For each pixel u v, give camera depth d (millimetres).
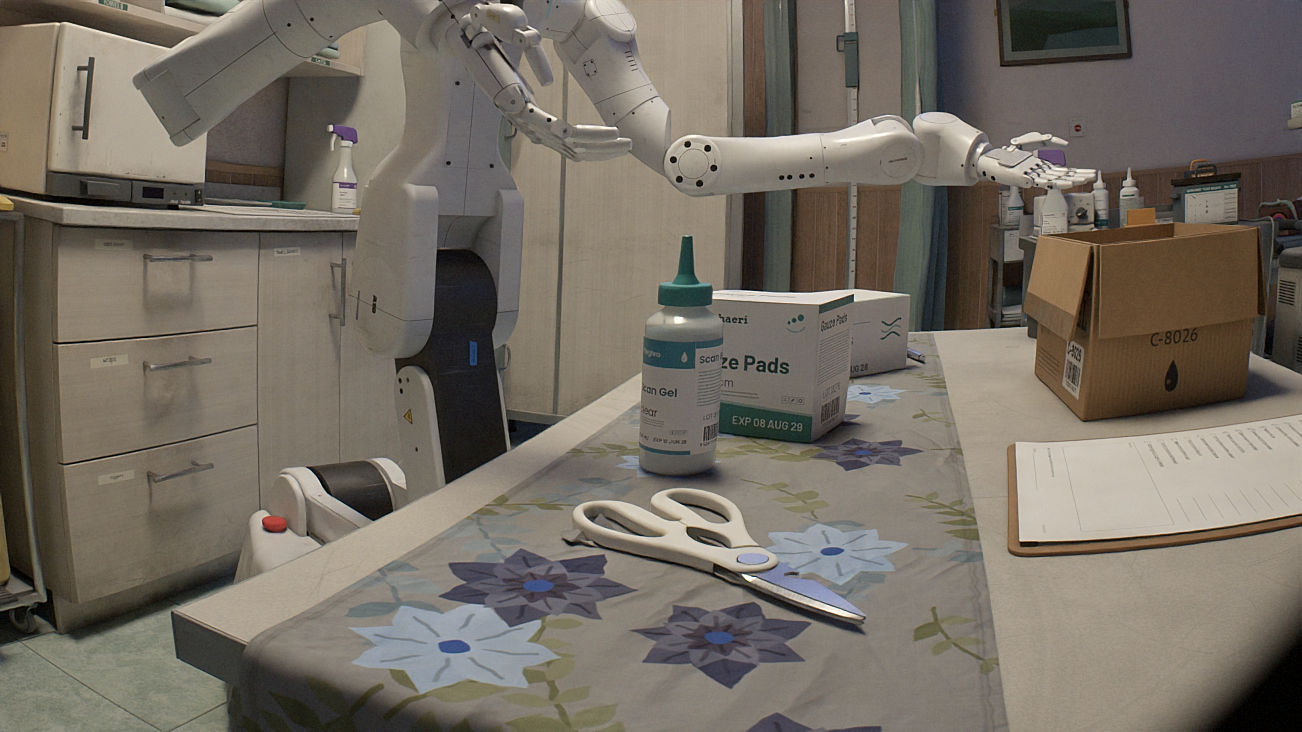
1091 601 269
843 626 301
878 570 357
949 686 231
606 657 290
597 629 318
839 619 302
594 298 2945
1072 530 347
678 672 274
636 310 2880
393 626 312
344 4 828
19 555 1255
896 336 869
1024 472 461
